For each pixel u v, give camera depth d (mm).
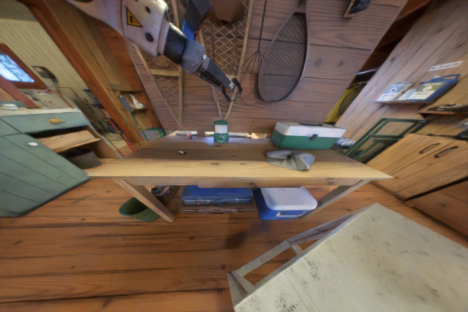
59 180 953
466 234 816
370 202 1114
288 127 581
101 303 491
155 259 636
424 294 149
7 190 728
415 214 1008
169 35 193
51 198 954
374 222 242
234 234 778
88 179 1205
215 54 513
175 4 399
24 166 787
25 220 796
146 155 507
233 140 782
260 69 542
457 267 177
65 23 1269
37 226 764
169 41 198
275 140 724
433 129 1156
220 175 394
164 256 650
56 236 715
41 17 1126
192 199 768
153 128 2754
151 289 534
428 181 979
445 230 881
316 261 176
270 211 717
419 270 172
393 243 205
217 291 539
